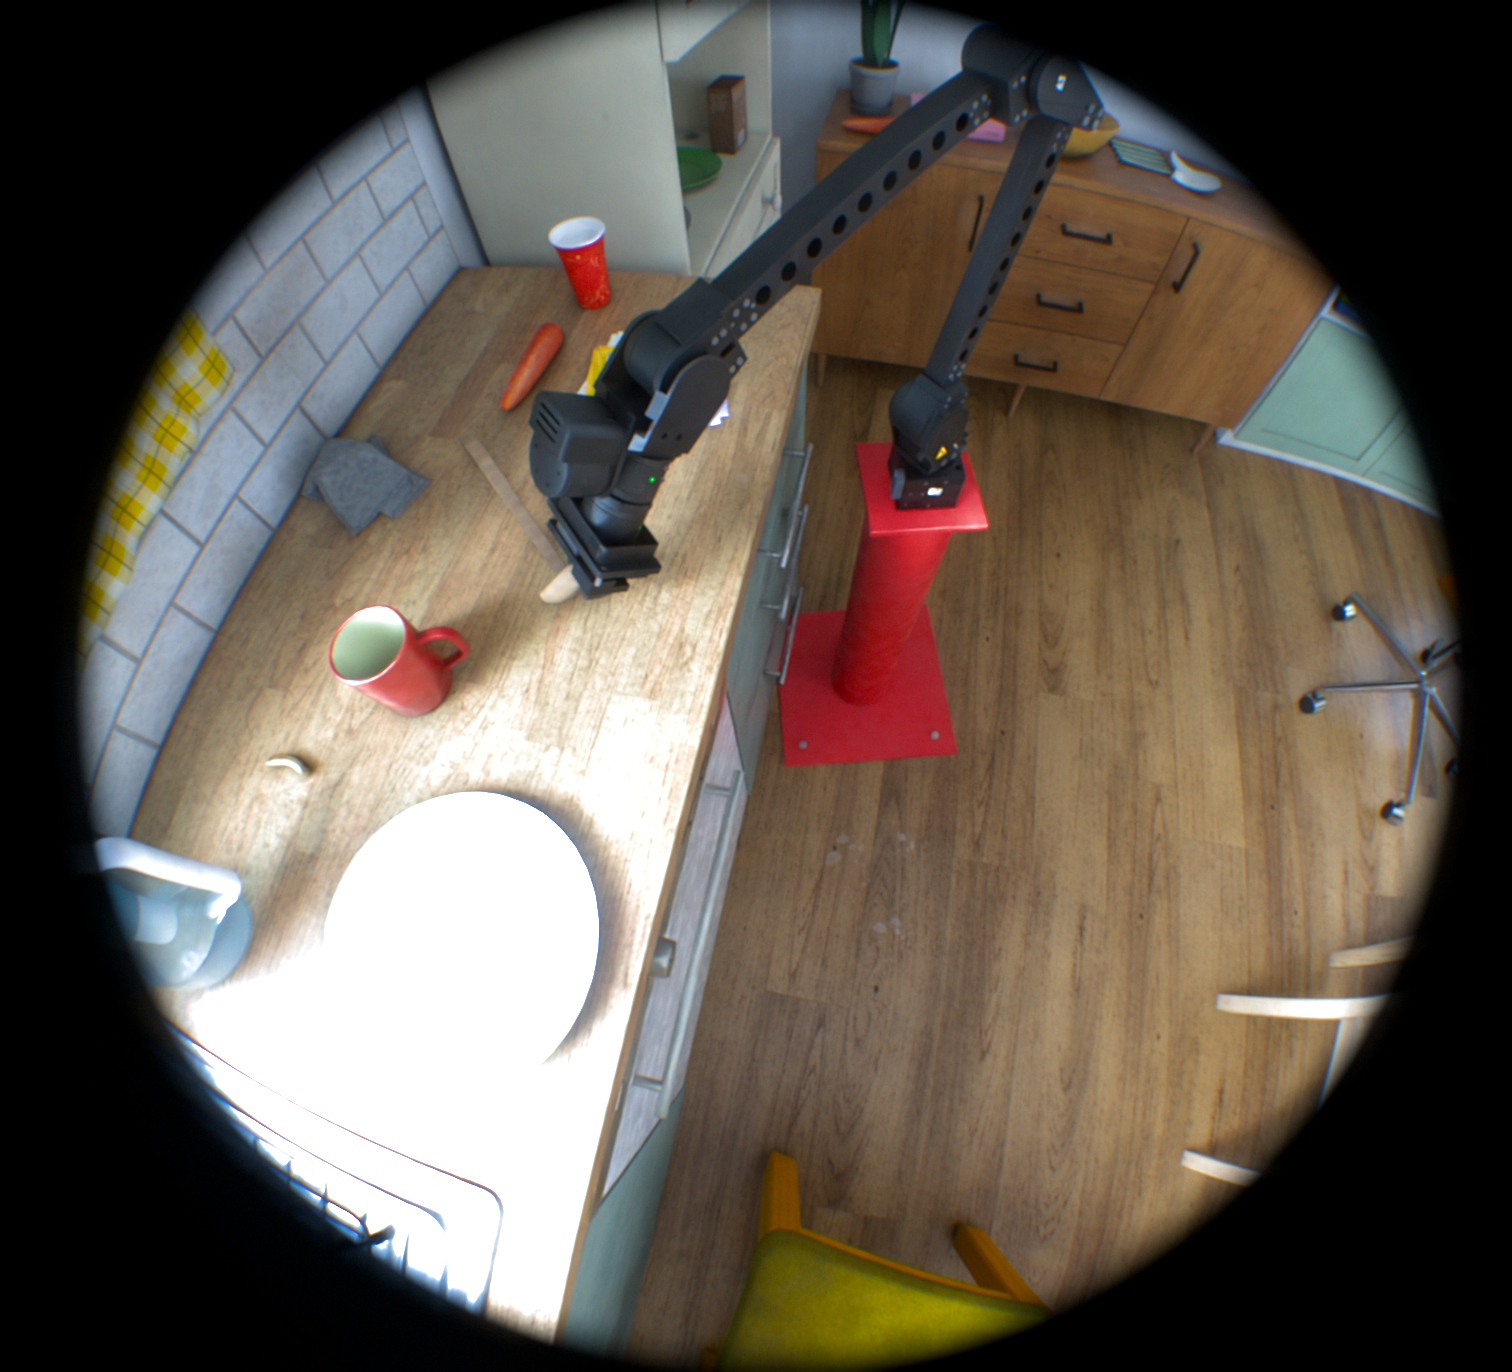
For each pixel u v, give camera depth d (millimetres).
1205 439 1846
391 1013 481
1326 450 1754
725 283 434
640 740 589
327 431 752
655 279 888
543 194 848
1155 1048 1228
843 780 1494
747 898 1387
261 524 682
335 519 713
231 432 609
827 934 1352
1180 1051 1222
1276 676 1584
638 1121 704
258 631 650
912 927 1354
